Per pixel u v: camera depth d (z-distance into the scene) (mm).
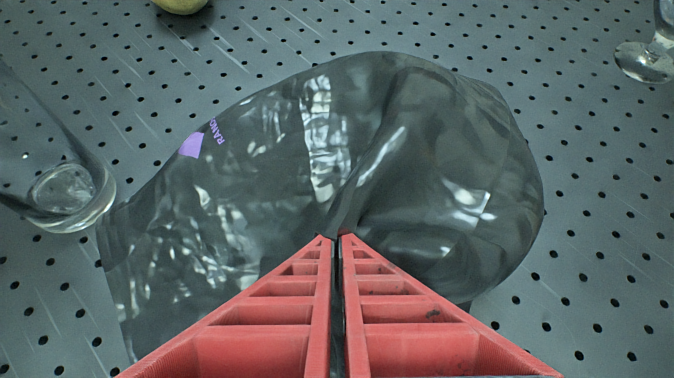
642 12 429
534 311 260
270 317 81
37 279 264
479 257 126
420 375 70
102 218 273
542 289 267
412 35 401
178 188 244
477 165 175
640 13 428
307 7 421
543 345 249
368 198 142
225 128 237
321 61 378
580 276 278
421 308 81
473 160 175
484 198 169
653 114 352
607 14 426
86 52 379
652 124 346
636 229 292
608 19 421
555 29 411
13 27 396
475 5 431
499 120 200
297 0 427
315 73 241
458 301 130
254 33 398
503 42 398
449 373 70
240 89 363
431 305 80
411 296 83
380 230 137
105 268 263
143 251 257
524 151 195
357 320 72
